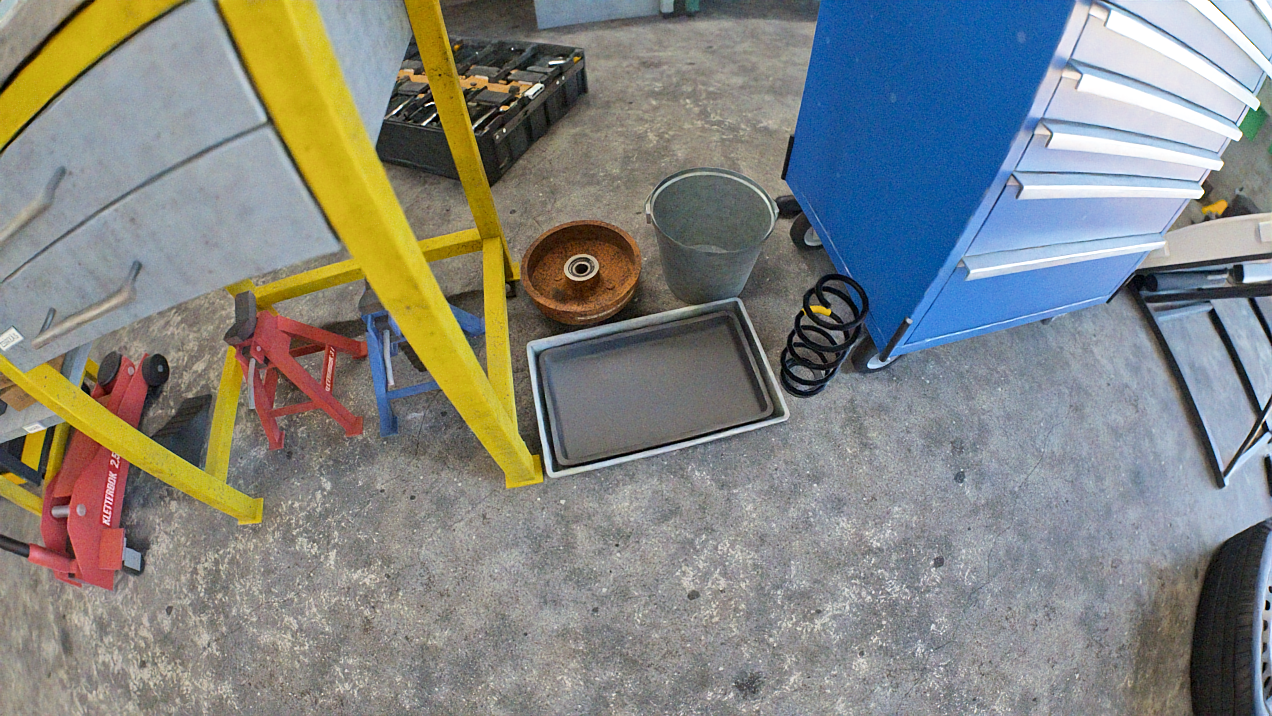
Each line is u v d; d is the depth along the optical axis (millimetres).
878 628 678
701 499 806
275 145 253
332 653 666
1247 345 907
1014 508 757
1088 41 281
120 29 142
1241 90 271
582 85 1412
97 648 580
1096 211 513
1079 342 940
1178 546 649
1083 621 622
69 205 204
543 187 1207
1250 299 1006
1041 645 618
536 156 1276
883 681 632
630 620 711
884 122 599
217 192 261
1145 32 239
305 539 770
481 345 971
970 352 933
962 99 441
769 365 879
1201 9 194
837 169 759
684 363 931
